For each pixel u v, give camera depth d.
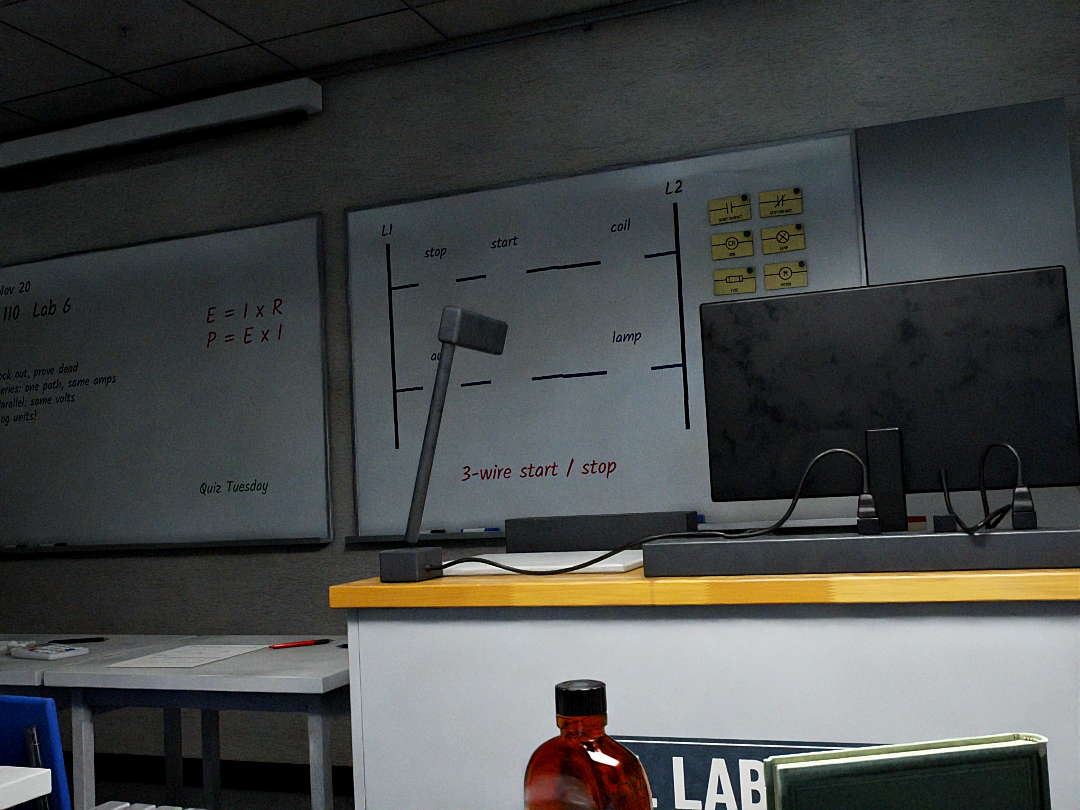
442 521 3.696
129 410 4.201
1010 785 0.474
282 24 3.588
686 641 1.500
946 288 1.593
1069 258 2.602
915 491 1.594
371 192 3.883
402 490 3.757
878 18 3.284
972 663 1.369
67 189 4.394
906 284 1.614
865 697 1.412
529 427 3.602
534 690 1.576
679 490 3.410
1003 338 1.562
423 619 1.646
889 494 1.582
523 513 3.592
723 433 1.699
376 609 1.675
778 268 3.331
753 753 1.459
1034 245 2.632
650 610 1.521
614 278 3.525
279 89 3.808
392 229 3.829
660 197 3.485
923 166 2.734
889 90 3.261
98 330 4.278
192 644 2.435
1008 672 1.353
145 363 4.185
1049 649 1.338
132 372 4.206
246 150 4.088
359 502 3.815
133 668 2.118
